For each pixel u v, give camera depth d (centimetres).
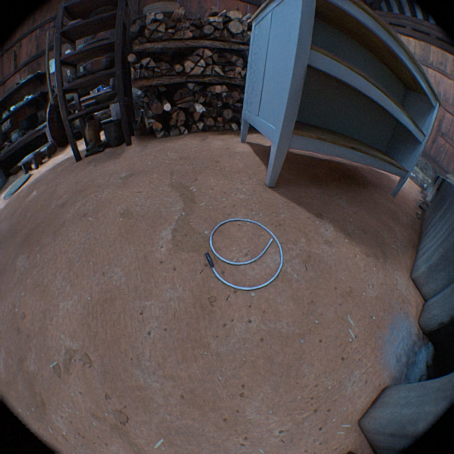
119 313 27.3
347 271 39.3
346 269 39.8
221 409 16.2
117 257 37.1
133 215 48.4
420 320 21.5
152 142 98.3
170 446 7.8
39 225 38.9
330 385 18.1
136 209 50.5
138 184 60.9
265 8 27.8
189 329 27.8
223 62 88.1
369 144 79.4
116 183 61.1
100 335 22.4
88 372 15.2
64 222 42.4
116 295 30.0
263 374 21.9
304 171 81.6
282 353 25.0
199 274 37.0
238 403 17.3
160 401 15.8
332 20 21.8
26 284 21.9
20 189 57.1
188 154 83.4
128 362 20.2
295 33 22.8
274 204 57.8
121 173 67.2
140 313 28.4
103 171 69.0
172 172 68.6
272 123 53.2
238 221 50.3
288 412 15.1
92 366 16.7
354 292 34.4
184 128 108.3
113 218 46.6
